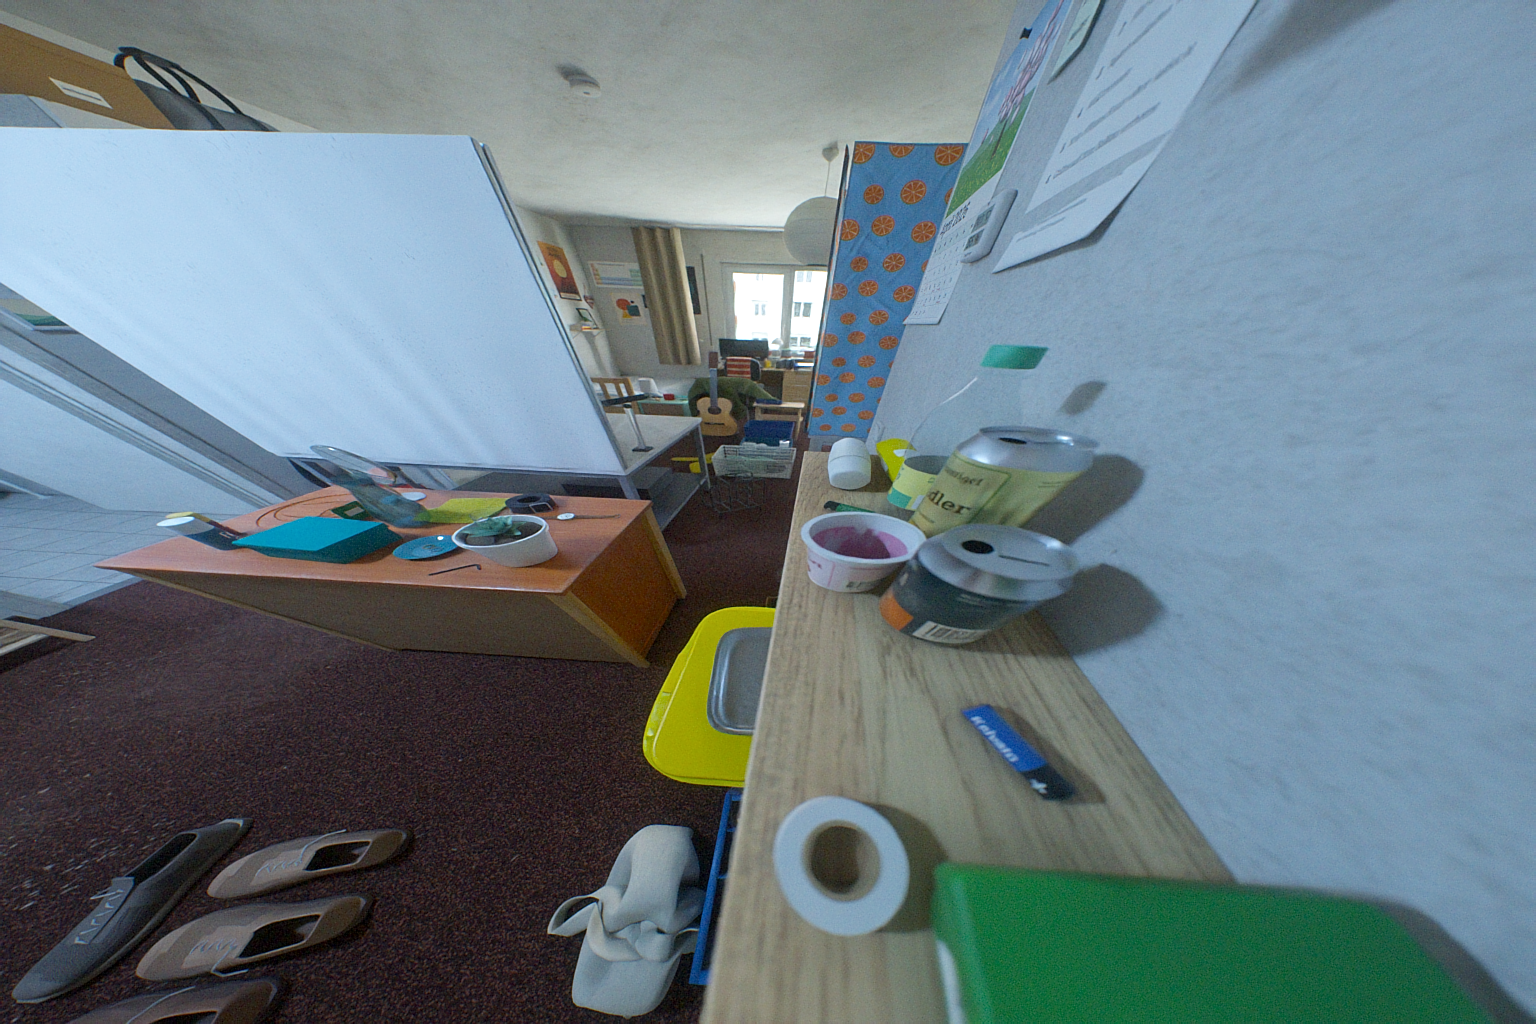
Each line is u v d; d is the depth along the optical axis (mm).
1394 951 79
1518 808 84
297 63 1278
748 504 2104
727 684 565
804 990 104
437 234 682
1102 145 261
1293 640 125
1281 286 144
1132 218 224
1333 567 118
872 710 181
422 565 706
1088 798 150
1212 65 187
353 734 975
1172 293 190
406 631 981
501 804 848
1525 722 85
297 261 741
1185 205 191
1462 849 90
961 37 1054
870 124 1530
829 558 219
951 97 1331
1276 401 140
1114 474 207
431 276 746
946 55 1126
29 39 922
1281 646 128
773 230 3379
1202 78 192
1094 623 205
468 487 1975
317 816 817
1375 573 110
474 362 910
